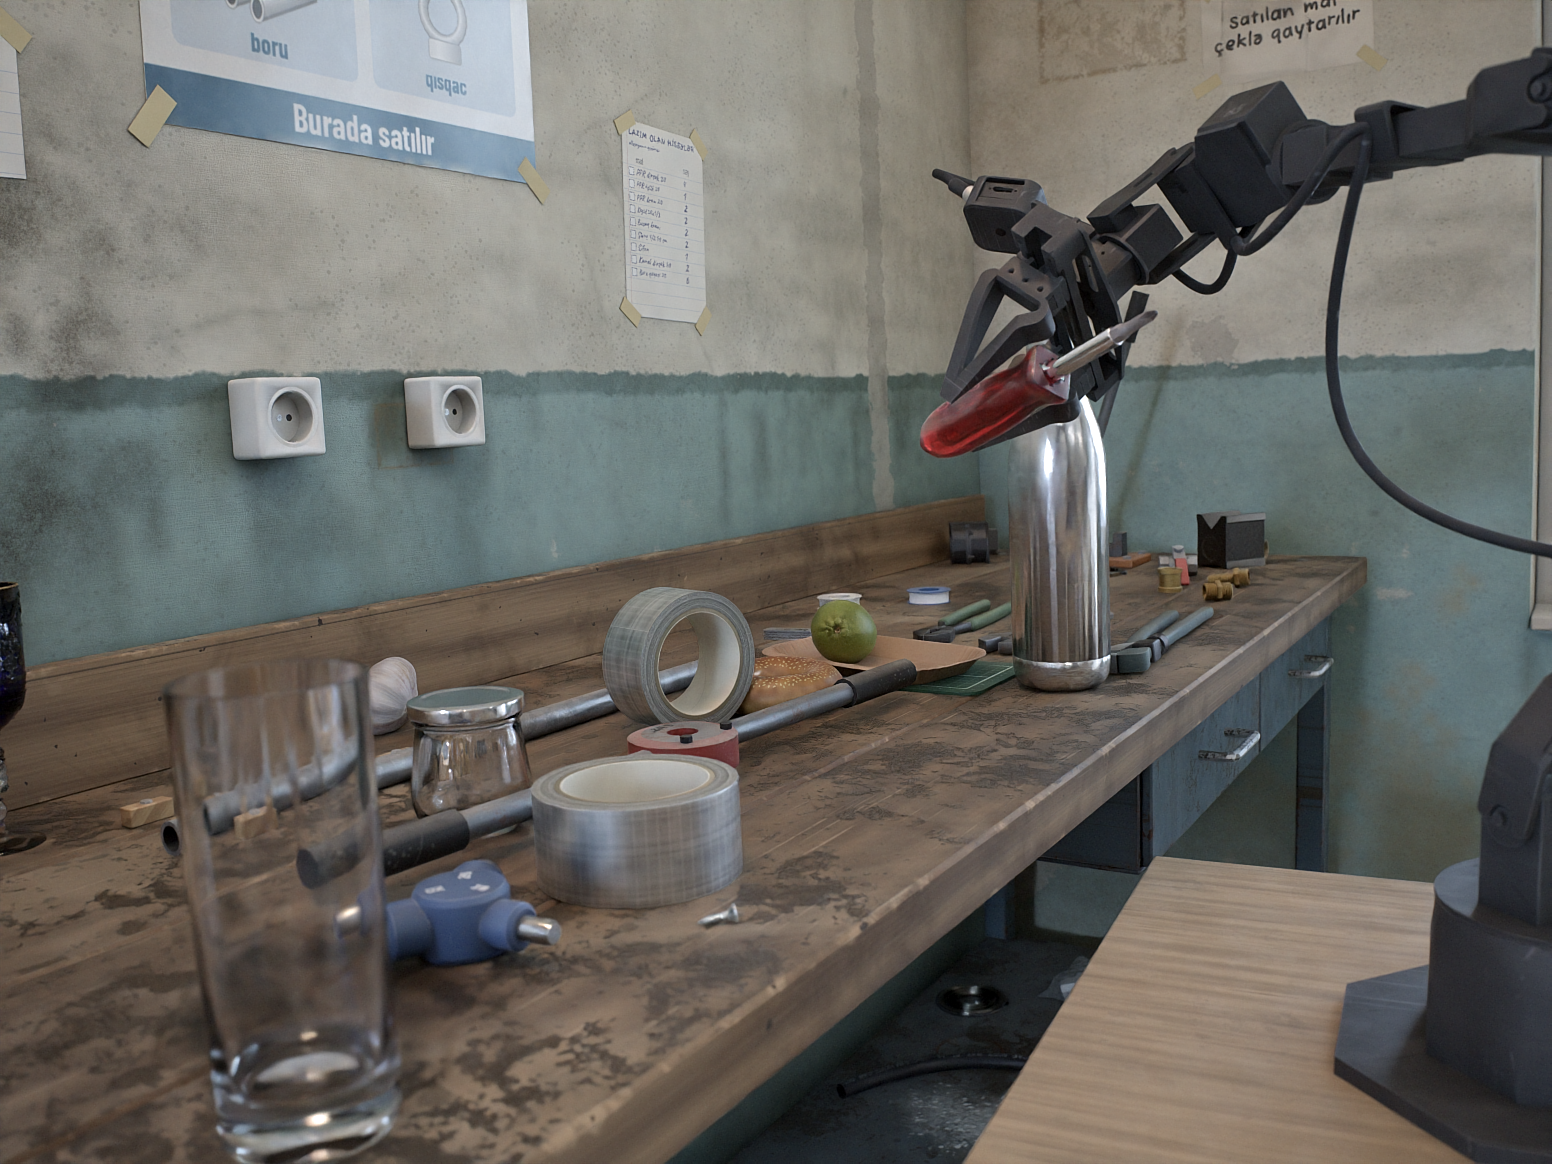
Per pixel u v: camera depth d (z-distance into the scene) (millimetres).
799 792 835
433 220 1196
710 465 1575
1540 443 1878
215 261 1009
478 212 1243
